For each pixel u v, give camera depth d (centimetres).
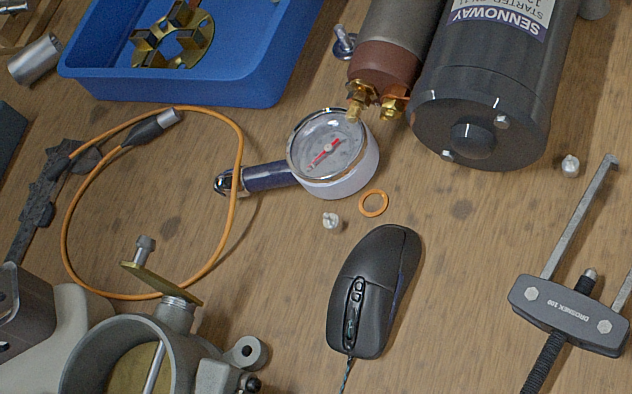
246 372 36.1
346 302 38.0
